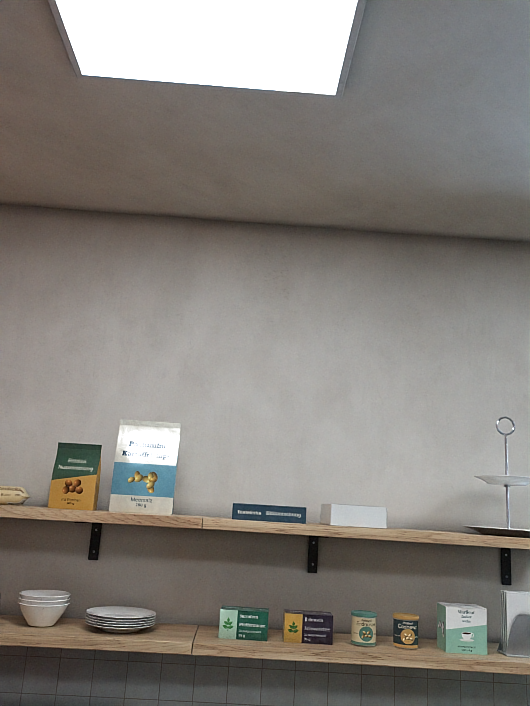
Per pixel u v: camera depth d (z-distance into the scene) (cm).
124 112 170.4
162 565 204.1
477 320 226.3
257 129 174.2
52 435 211.8
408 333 224.3
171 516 181.3
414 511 210.8
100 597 201.3
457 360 222.8
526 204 206.2
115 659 196.6
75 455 194.6
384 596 204.6
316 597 203.8
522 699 198.6
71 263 225.2
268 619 201.8
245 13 129.8
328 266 228.6
